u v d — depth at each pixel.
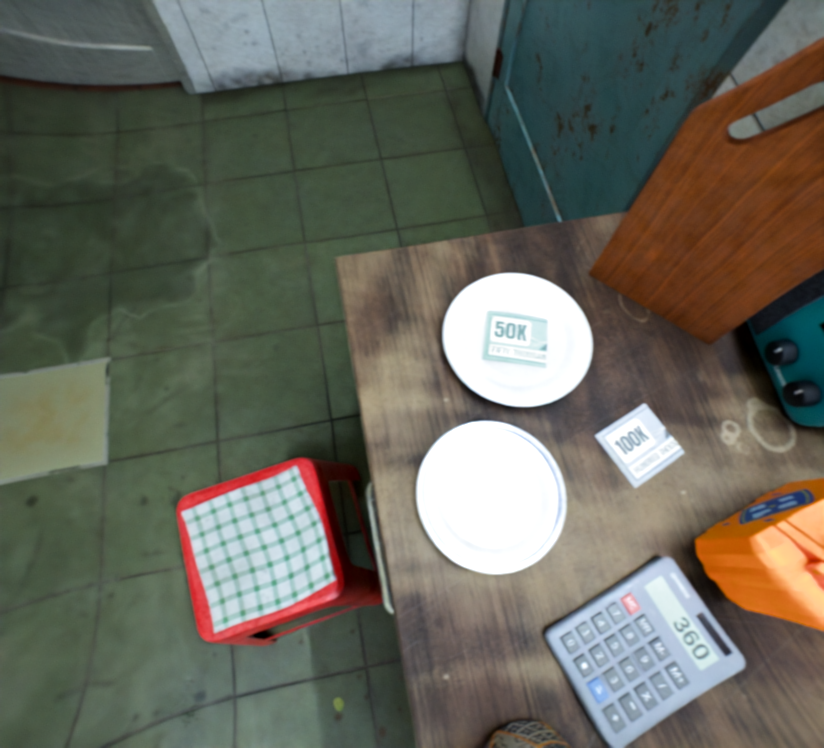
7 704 1.067
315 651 1.095
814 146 0.357
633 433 0.520
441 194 1.606
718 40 0.700
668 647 0.430
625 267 0.551
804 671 0.446
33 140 1.649
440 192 1.609
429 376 0.543
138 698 1.057
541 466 0.493
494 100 1.605
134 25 1.614
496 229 1.555
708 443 0.520
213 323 1.406
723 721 0.428
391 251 0.606
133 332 1.389
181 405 1.310
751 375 0.552
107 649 1.089
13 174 1.596
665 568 0.453
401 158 1.661
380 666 1.087
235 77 1.735
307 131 1.699
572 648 0.430
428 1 1.629
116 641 1.094
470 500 0.486
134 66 1.701
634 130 0.921
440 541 0.462
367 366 0.546
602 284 0.594
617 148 0.989
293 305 1.435
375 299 0.579
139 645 1.091
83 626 1.106
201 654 1.086
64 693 1.066
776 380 0.521
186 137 1.679
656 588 0.447
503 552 0.463
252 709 1.049
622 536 0.482
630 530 0.484
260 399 1.321
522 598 0.459
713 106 0.368
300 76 1.784
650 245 0.506
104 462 1.245
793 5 0.617
